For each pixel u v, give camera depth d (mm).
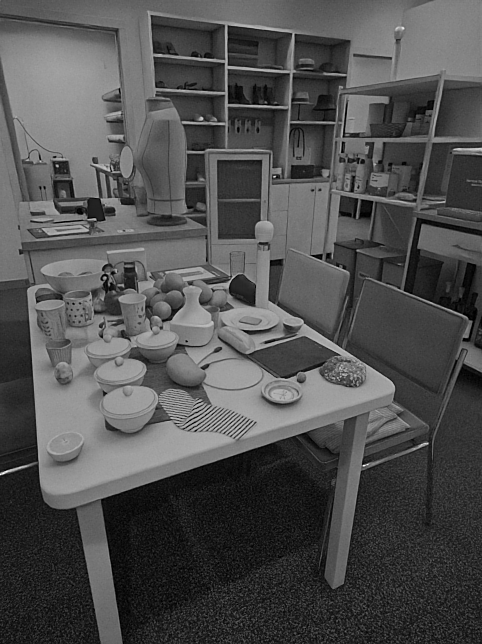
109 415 804
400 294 1434
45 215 2233
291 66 3945
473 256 2204
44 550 1441
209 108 4040
